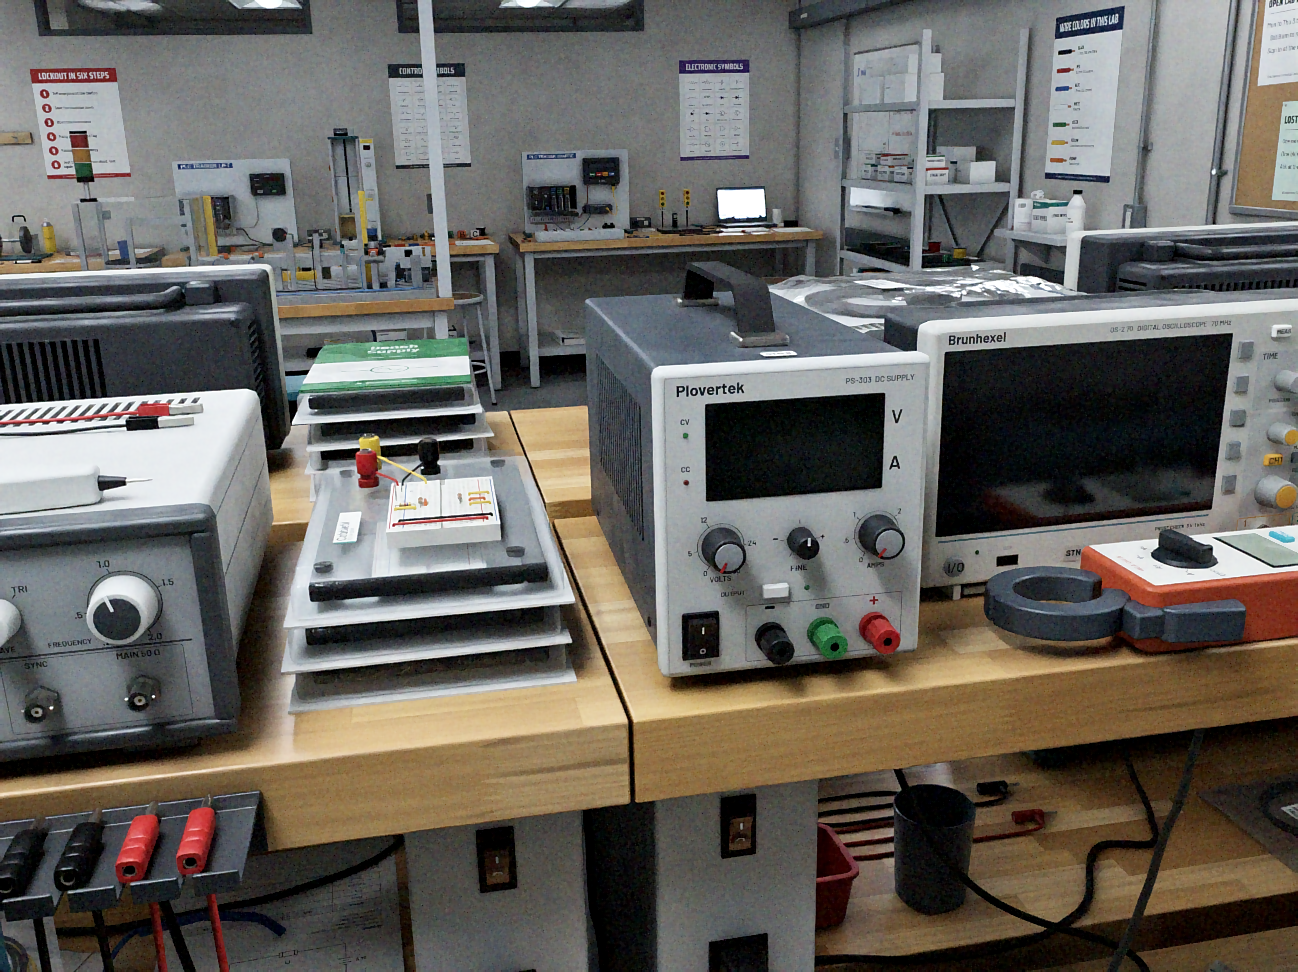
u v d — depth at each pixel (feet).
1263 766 4.368
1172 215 13.071
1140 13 13.347
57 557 1.566
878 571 1.838
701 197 25.058
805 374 1.725
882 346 1.864
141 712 1.649
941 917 3.581
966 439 2.075
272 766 1.668
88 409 2.307
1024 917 3.314
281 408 3.252
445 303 14.980
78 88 22.134
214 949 3.507
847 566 1.826
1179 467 2.188
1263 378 2.177
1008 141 16.465
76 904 1.420
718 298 2.330
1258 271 3.350
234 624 1.841
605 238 22.410
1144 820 4.050
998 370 2.051
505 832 1.933
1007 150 16.512
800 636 1.845
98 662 1.616
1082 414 2.111
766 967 2.116
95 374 2.869
